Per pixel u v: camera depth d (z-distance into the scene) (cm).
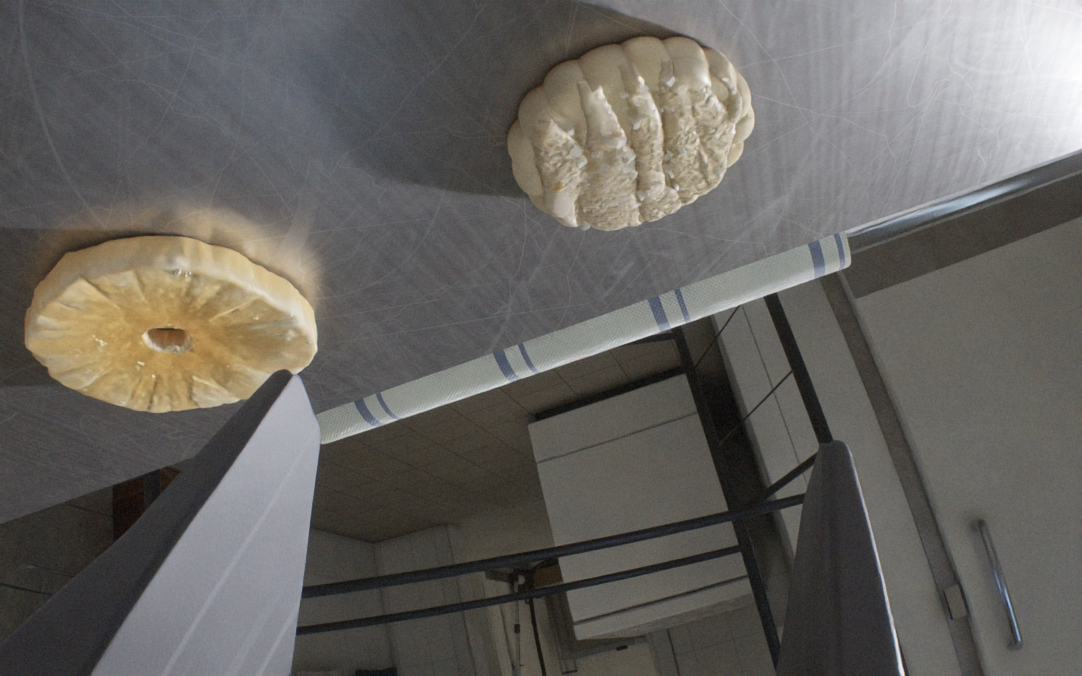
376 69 12.1
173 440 23.6
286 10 10.6
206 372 18.5
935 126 16.9
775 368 186.8
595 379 268.6
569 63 12.8
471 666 376.1
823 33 13.5
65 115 10.9
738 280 26.0
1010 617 135.0
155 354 17.2
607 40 12.7
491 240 17.5
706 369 284.7
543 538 509.7
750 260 21.2
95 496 167.7
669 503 254.6
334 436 29.8
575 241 18.4
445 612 155.1
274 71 11.6
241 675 8.0
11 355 16.7
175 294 15.0
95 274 13.6
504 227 17.2
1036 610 138.5
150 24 10.0
